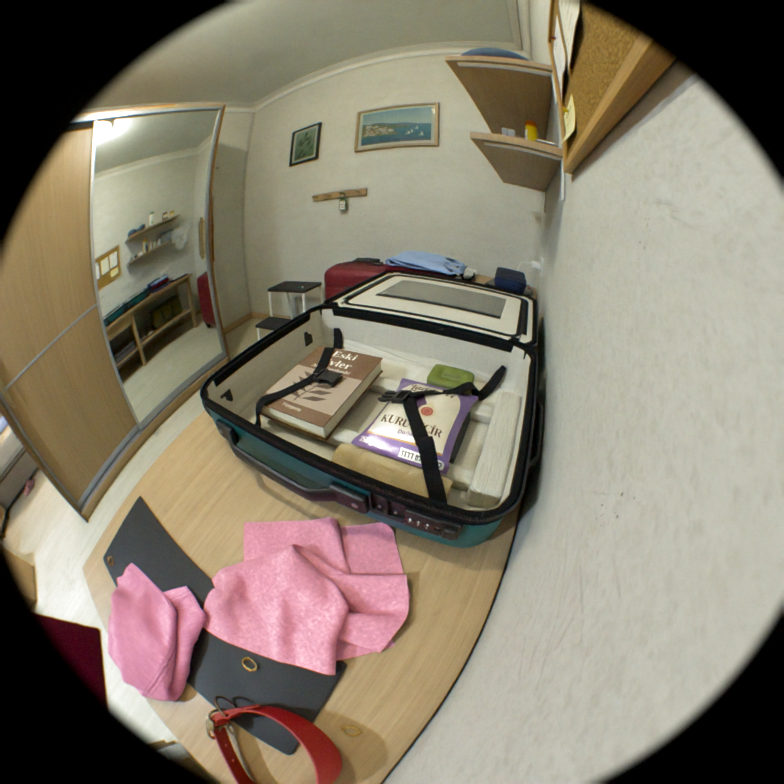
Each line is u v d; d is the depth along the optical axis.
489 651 0.163
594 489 0.148
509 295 0.788
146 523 0.254
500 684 0.093
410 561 0.306
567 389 0.312
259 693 0.107
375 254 1.896
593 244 0.234
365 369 0.526
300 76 0.743
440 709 0.128
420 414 0.428
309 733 0.066
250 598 0.223
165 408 1.400
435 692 0.151
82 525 0.468
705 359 0.051
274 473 0.310
